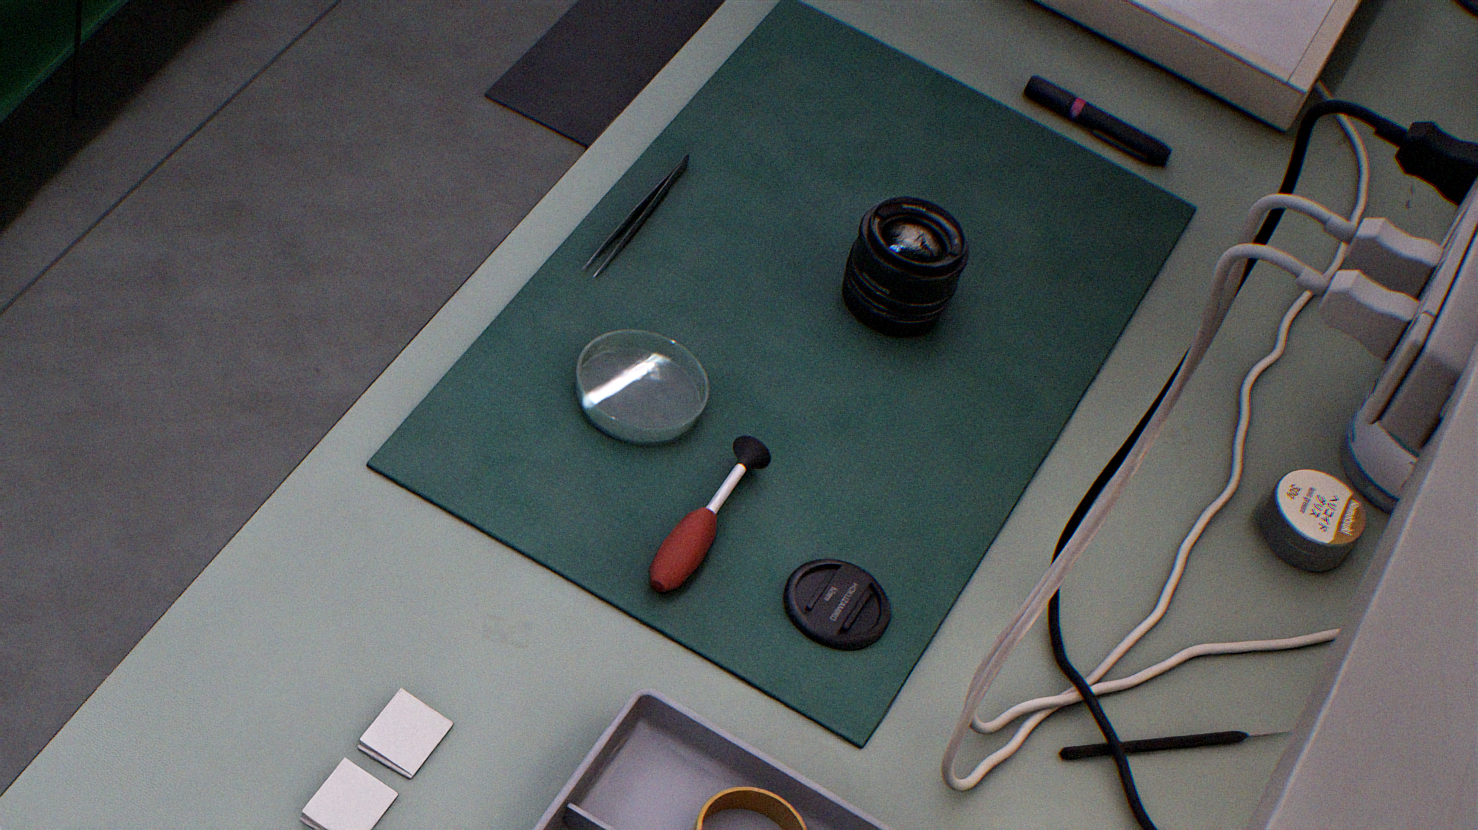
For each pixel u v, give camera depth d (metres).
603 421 1.318
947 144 1.471
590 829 1.165
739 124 1.459
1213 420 1.374
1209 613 1.296
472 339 1.344
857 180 1.443
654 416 1.324
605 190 1.419
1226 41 1.502
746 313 1.373
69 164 2.491
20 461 2.276
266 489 2.287
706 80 1.482
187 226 2.458
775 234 1.410
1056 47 1.541
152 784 1.172
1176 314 1.418
